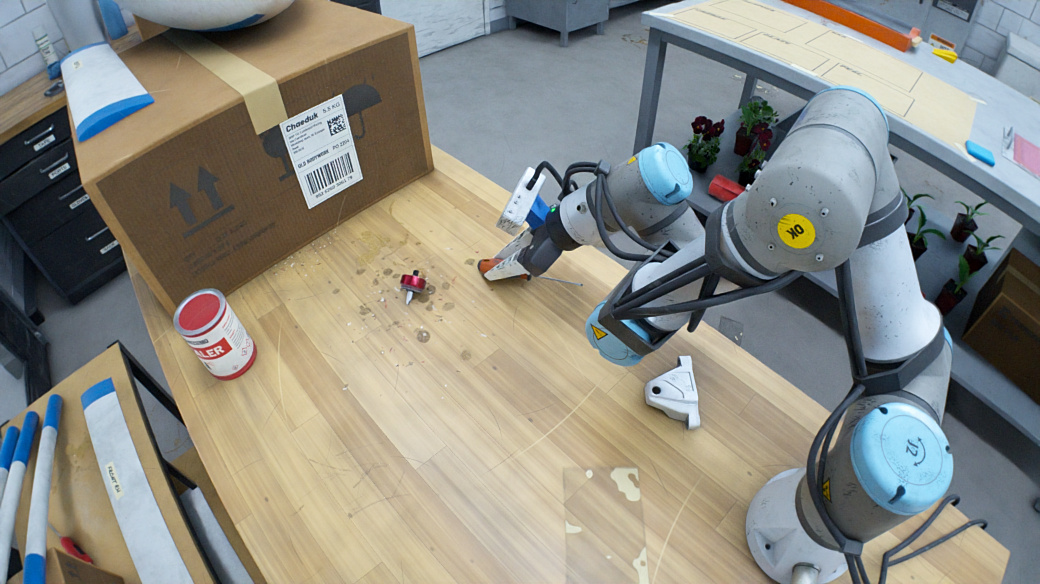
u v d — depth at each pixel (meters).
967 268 1.393
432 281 0.705
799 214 0.264
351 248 0.753
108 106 0.553
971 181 0.996
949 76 1.337
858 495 0.316
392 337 0.642
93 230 1.762
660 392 0.552
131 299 1.896
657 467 0.520
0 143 1.269
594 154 2.486
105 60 0.727
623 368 0.605
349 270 0.722
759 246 0.303
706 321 1.779
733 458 0.521
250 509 0.485
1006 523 1.152
